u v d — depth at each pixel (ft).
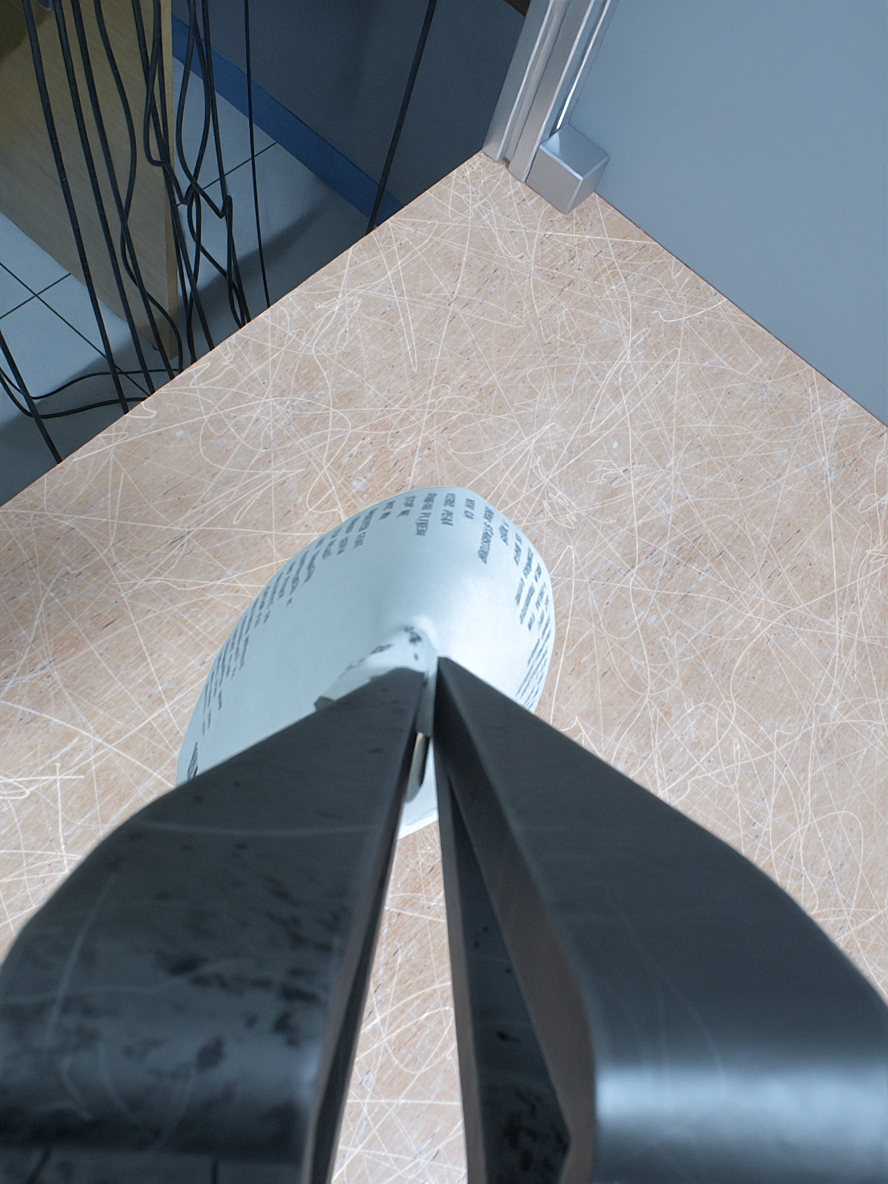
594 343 2.225
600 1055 0.189
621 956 0.211
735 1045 0.193
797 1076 0.191
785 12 1.861
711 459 2.169
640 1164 0.188
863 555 2.158
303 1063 0.184
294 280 5.278
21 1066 0.181
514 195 2.353
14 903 1.515
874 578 2.140
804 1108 0.190
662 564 2.030
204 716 0.660
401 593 0.463
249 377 1.985
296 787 0.277
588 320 2.249
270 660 0.542
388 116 4.957
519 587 0.588
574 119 2.316
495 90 4.433
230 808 0.258
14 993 0.185
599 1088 0.187
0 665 1.651
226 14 5.220
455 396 2.081
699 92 2.075
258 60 5.296
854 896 1.834
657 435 2.161
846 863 1.857
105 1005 0.185
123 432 1.873
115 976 0.189
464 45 4.379
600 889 0.239
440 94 4.650
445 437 2.034
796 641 2.030
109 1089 0.182
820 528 2.161
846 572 2.129
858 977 0.210
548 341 2.197
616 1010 0.195
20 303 4.845
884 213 1.994
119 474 1.837
